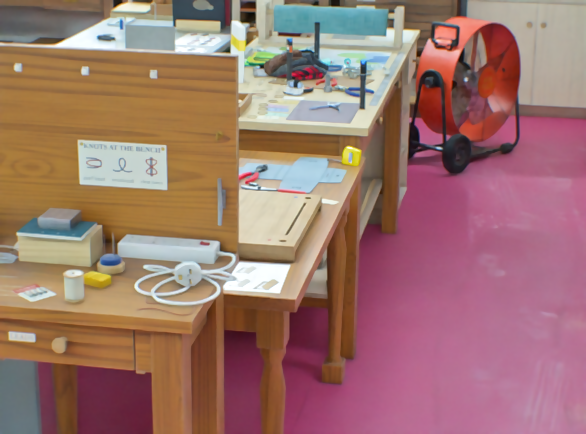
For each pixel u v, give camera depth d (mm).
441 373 4332
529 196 6264
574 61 7640
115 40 5394
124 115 2847
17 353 2666
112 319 2557
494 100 7092
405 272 5250
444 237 5671
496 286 5107
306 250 3272
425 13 7536
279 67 4816
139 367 2621
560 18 7578
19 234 2787
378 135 5703
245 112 4315
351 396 4161
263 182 3845
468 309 4876
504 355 4476
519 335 4643
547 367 4384
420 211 6025
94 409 4060
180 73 2790
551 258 5423
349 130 4144
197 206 2881
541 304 4929
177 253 2841
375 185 5602
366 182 5644
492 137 7346
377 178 5705
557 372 4347
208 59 2768
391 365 4390
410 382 4264
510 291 5057
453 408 4085
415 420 4004
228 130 2809
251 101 4447
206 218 2885
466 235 5699
